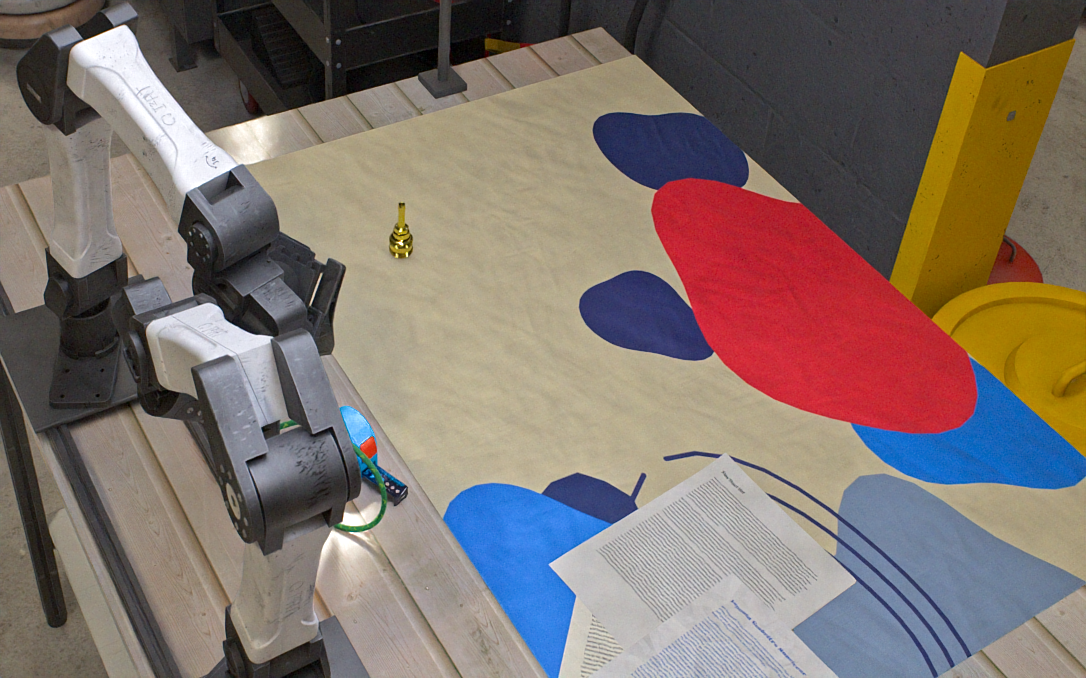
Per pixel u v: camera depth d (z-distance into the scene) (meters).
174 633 1.359
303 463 0.963
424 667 1.357
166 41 3.734
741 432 1.635
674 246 1.887
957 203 2.150
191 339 1.057
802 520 1.541
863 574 1.492
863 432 1.653
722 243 1.902
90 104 1.271
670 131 2.095
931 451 1.640
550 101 2.126
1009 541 1.546
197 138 1.241
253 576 1.080
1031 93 2.084
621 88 2.172
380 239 1.840
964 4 1.979
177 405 1.206
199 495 1.491
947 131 2.072
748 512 1.542
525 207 1.921
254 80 3.251
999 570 1.514
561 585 1.444
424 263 1.812
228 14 3.406
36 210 1.821
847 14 2.194
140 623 1.340
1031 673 1.418
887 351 1.766
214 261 1.218
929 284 2.252
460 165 1.981
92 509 1.438
